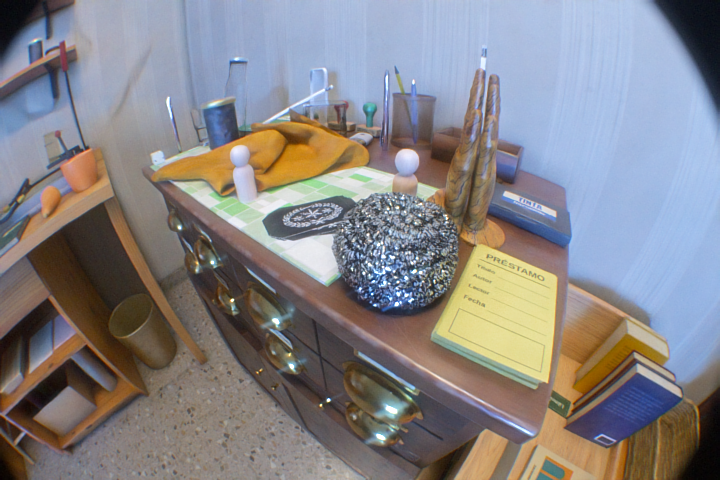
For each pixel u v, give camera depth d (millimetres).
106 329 865
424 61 426
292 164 357
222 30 716
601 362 330
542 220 236
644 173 243
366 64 506
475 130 170
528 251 221
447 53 389
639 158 240
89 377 811
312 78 540
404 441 300
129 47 696
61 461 481
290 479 709
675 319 253
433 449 258
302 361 384
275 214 265
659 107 168
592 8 163
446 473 580
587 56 224
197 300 1367
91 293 898
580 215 372
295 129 439
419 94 448
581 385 378
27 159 518
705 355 176
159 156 471
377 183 324
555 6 207
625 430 228
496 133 170
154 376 976
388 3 386
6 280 313
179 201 322
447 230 162
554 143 350
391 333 160
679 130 153
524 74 322
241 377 1026
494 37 315
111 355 748
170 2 703
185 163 372
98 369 729
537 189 341
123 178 990
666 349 226
